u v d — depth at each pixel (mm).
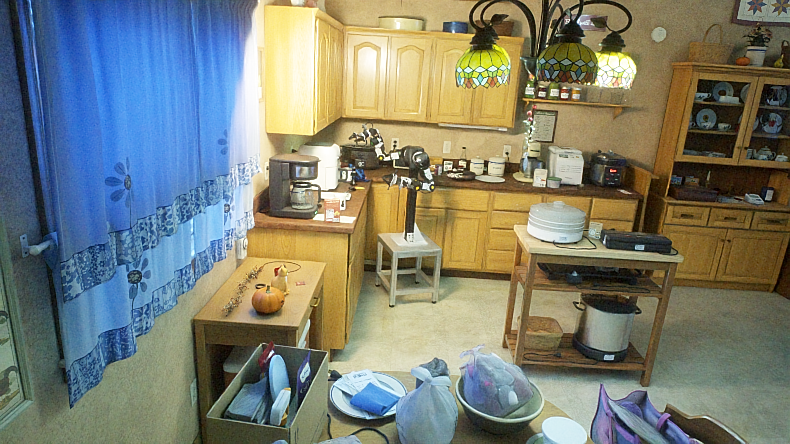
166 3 1669
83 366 1394
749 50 4411
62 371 1399
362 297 4196
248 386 1375
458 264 4592
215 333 2294
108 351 1546
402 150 4068
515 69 4381
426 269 4716
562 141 4872
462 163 4826
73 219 1270
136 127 1517
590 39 4602
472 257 4575
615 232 3030
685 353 3626
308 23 3083
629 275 3127
